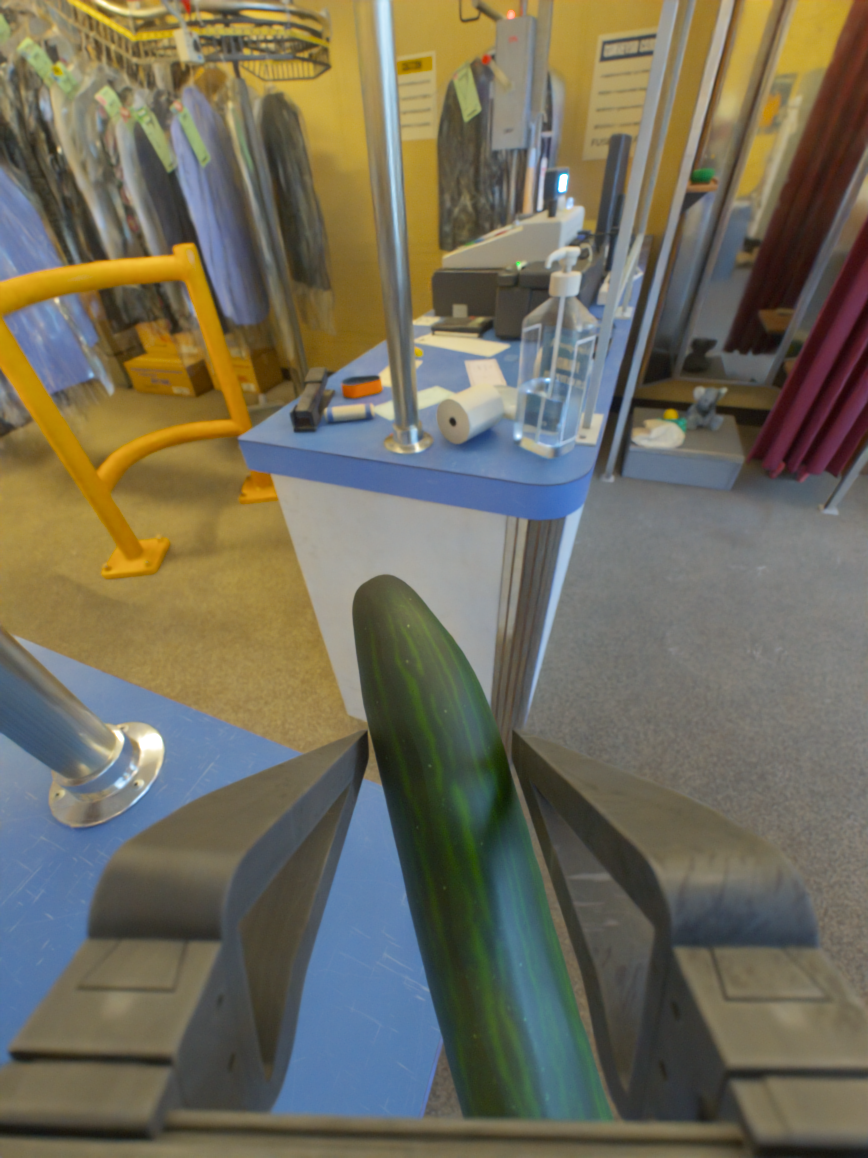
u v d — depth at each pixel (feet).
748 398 8.447
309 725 4.509
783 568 5.769
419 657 0.416
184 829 0.235
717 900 0.193
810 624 5.082
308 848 0.342
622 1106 0.241
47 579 6.453
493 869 0.360
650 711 4.410
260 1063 0.235
